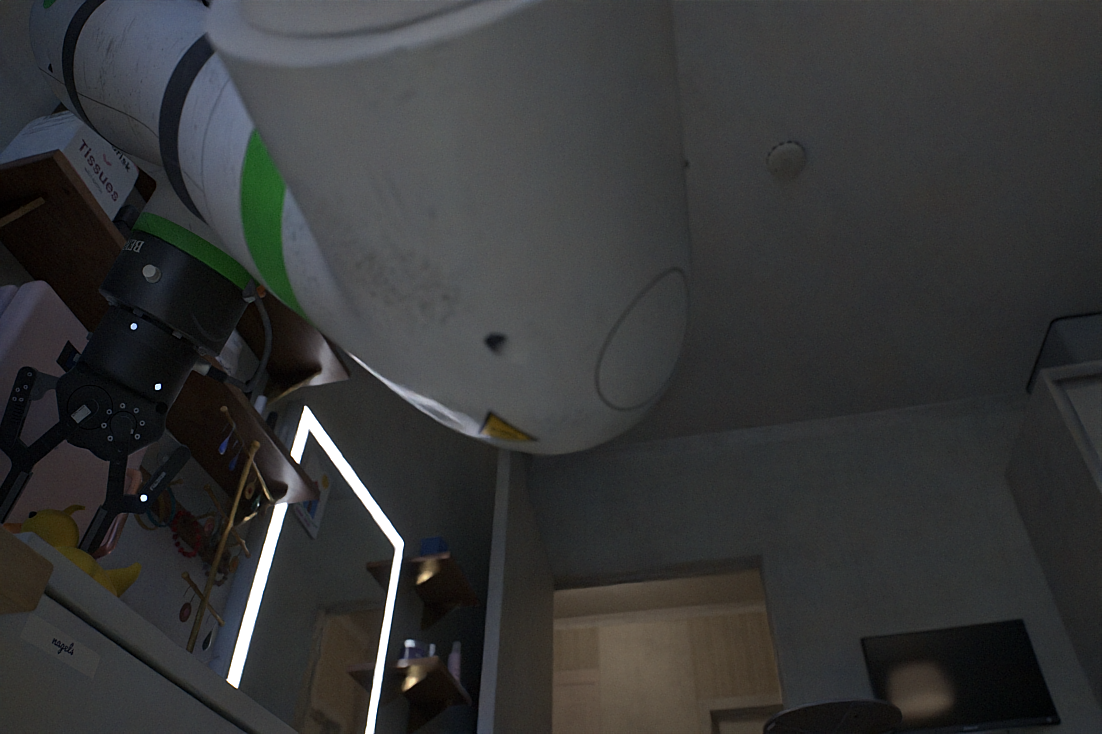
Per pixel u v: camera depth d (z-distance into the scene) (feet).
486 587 8.643
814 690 8.553
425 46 0.506
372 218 0.619
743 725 13.573
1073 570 7.928
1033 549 8.953
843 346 9.566
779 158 7.488
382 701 5.645
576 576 10.107
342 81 0.527
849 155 7.606
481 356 0.720
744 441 10.816
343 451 5.629
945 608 8.779
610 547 10.262
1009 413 10.180
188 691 1.803
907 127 7.374
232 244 1.043
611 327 0.735
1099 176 7.719
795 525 9.869
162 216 1.843
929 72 6.961
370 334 0.796
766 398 10.302
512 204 0.602
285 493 4.139
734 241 8.381
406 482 6.726
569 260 0.658
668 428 10.795
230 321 1.960
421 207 0.597
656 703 13.965
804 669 8.722
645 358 0.797
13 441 1.746
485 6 0.522
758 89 7.108
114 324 1.819
